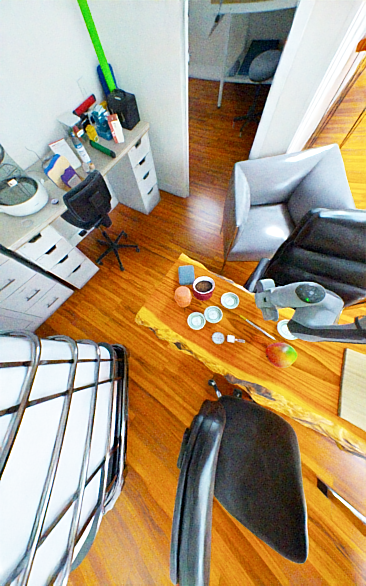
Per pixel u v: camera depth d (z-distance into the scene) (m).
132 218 2.280
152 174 2.021
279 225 1.340
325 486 1.101
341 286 0.929
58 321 1.775
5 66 1.361
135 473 1.237
